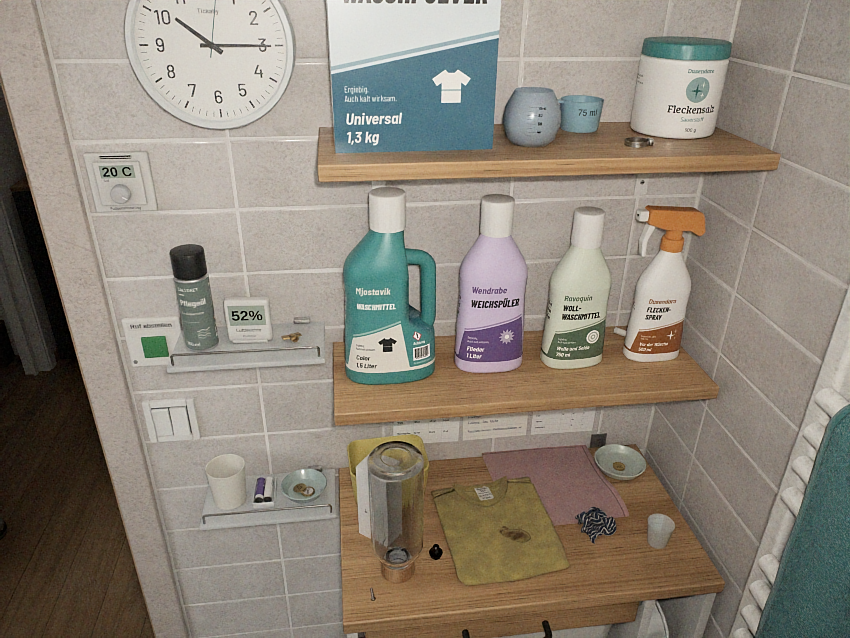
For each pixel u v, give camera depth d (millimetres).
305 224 978
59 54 831
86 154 881
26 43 808
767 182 874
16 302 2954
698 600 1035
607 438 1254
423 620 931
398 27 733
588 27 901
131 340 1018
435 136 796
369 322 916
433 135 795
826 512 627
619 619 1006
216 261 986
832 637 639
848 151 733
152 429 1098
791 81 818
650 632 1077
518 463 1203
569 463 1206
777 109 847
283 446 1161
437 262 1035
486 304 942
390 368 951
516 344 982
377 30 731
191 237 964
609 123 954
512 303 947
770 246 875
